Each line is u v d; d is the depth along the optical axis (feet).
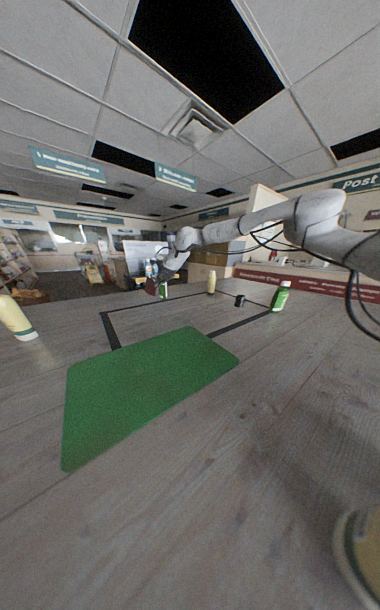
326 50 3.312
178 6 2.732
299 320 2.153
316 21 2.895
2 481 0.643
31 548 0.502
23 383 1.102
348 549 0.453
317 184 8.780
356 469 0.695
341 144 6.221
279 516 0.569
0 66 3.701
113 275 11.543
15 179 10.022
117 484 0.640
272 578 0.462
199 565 0.479
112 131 5.729
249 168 8.205
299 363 1.338
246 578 0.461
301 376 1.201
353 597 0.438
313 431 0.838
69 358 1.355
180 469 0.686
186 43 3.224
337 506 0.594
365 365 1.326
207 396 1.027
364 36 3.074
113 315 2.220
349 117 4.970
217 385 1.110
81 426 0.838
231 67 3.639
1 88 4.220
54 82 4.044
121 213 19.173
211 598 0.434
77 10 2.805
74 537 0.522
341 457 0.734
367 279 4.139
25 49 3.373
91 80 3.981
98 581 0.454
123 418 0.880
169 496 0.611
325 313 2.406
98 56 3.477
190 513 0.573
